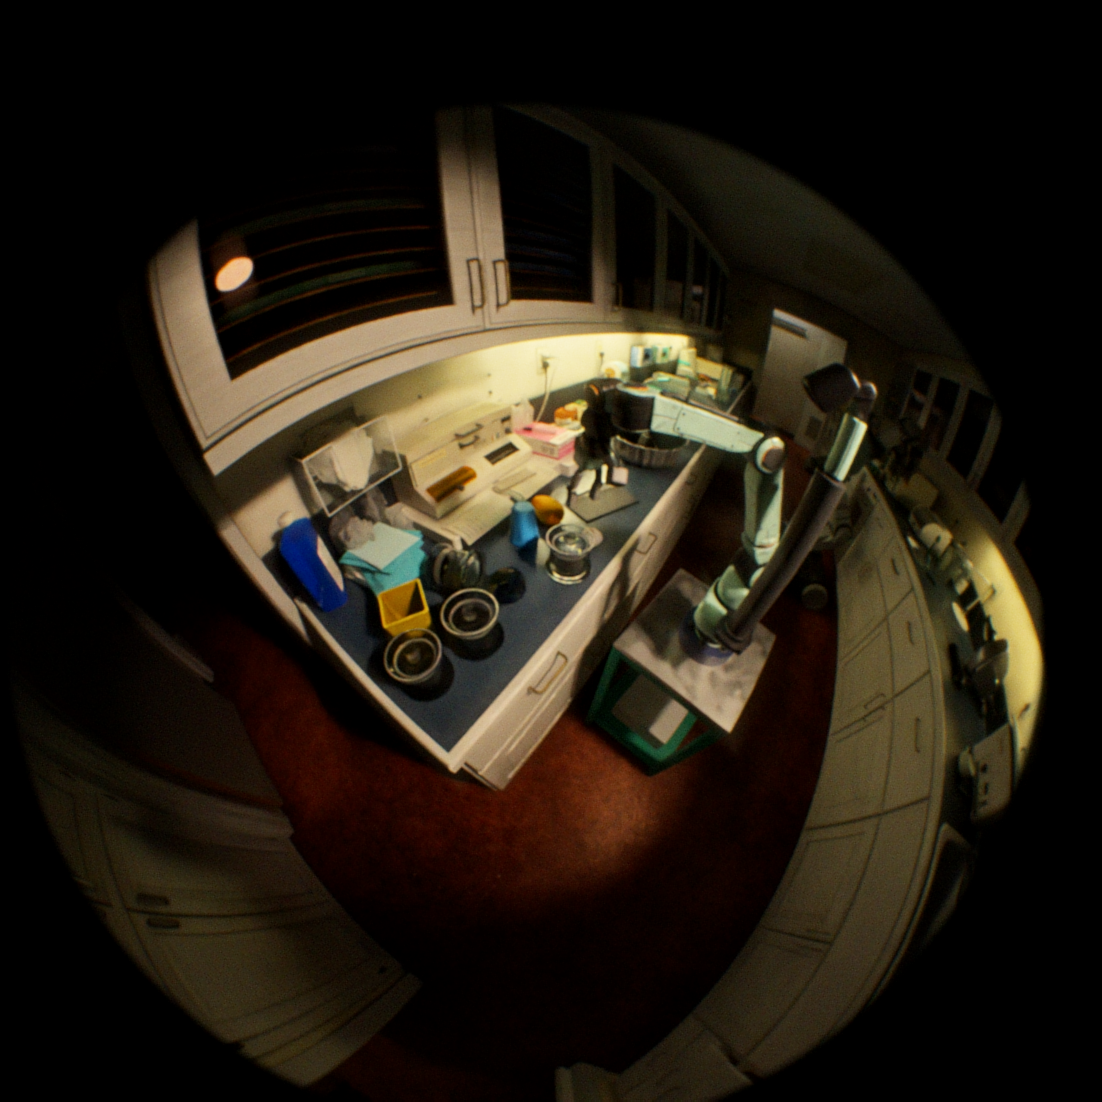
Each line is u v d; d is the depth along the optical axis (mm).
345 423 598
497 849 1065
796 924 461
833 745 980
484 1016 571
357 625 661
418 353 405
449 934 834
